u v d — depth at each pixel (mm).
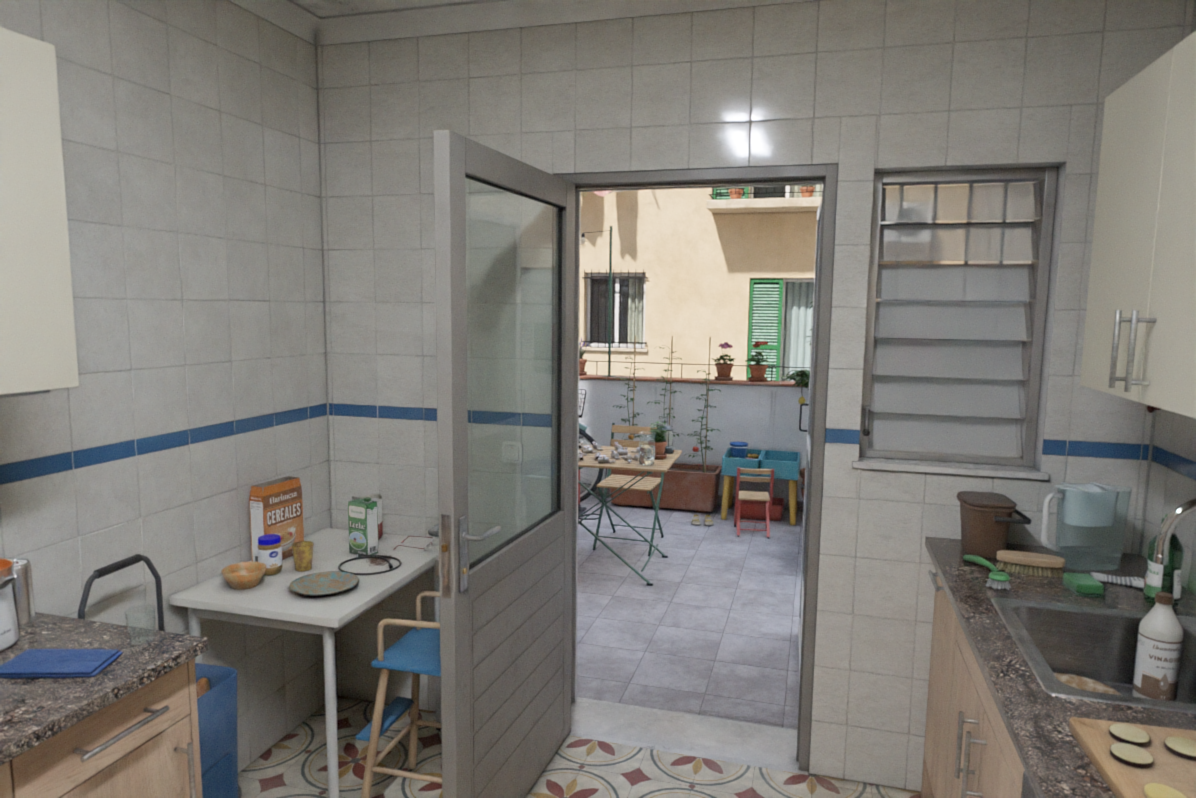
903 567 2643
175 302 2411
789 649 3845
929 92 2453
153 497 2364
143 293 2296
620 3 2662
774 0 2539
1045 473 2476
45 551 2038
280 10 2777
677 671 3595
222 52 2551
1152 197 1643
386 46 2929
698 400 6600
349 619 2321
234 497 2696
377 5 2789
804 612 2809
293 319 2955
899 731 2710
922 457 2667
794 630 4069
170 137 2364
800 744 2817
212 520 2601
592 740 3015
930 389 2685
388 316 3059
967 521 2400
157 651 1675
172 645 1705
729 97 2617
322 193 3074
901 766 2723
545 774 2792
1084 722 1385
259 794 2660
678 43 2642
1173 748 1287
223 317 2608
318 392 3124
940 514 2591
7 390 1582
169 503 2424
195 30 2438
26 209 1603
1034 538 2521
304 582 2523
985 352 2626
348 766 2827
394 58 2926
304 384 3036
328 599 2410
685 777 2784
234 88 2609
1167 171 1576
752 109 2602
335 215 3070
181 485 2467
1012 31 2373
